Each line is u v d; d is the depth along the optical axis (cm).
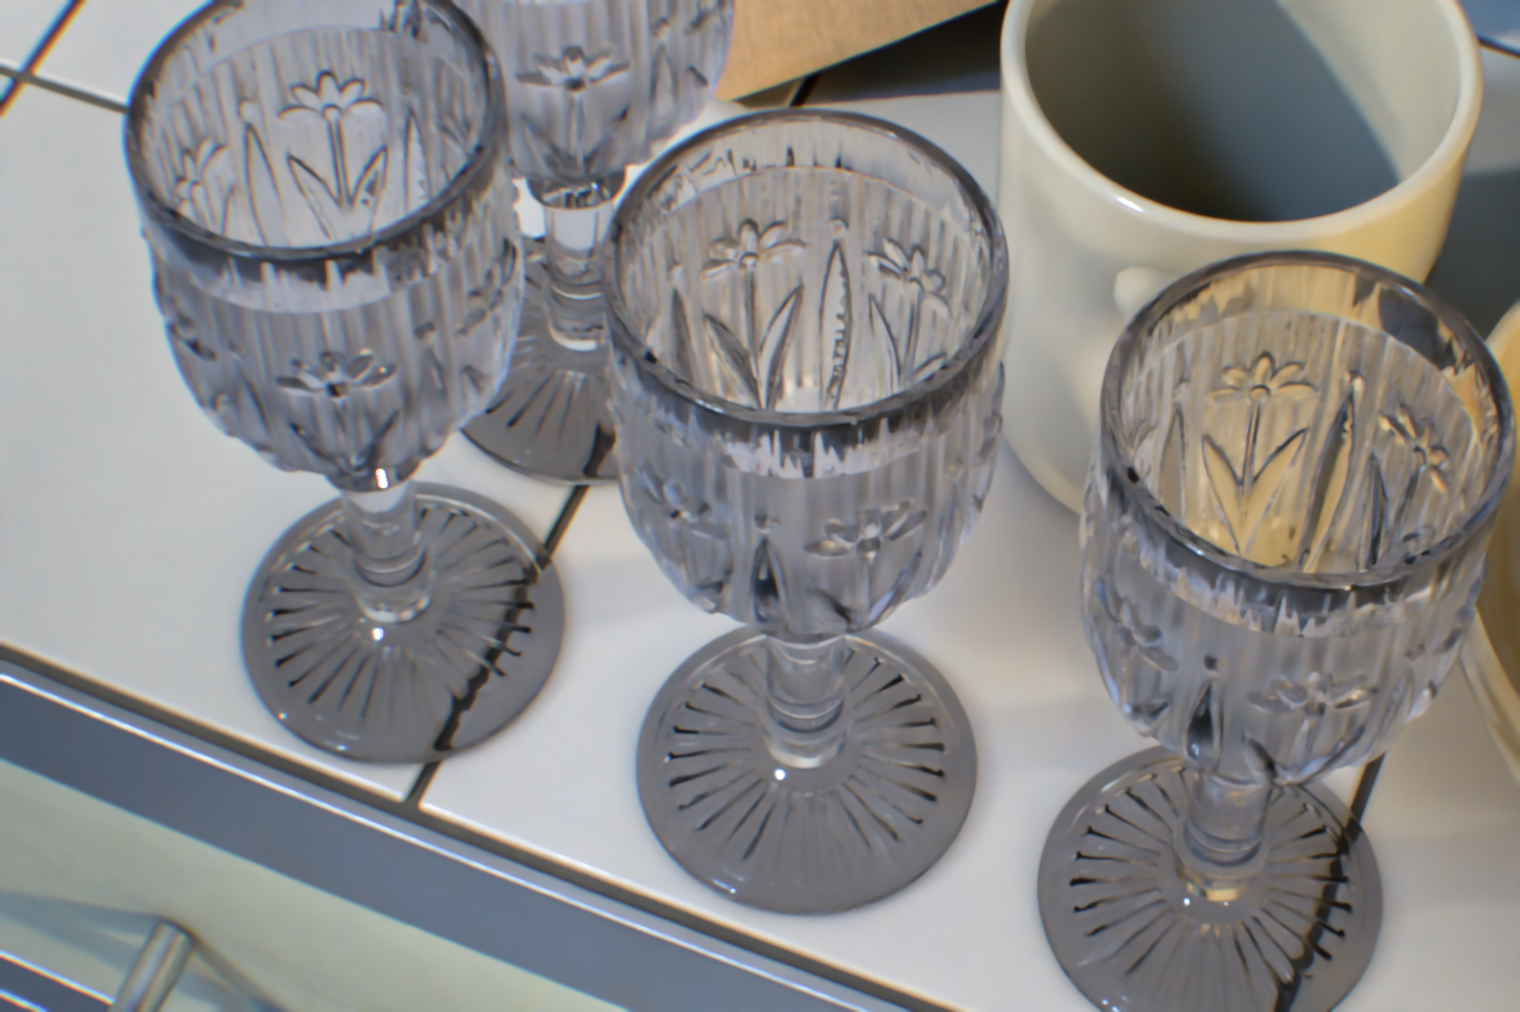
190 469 61.0
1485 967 57.4
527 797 57.9
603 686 59.2
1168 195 63.9
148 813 62.1
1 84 65.7
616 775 58.2
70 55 66.2
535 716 58.7
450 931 61.2
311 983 66.3
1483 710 53.5
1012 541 61.4
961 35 67.9
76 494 60.5
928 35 67.9
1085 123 61.0
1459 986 57.2
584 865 57.3
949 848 57.9
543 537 60.8
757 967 56.4
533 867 57.3
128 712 58.1
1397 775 59.4
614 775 58.2
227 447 61.3
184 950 66.2
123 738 58.2
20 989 73.2
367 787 57.8
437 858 57.3
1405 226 54.7
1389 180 60.6
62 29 66.8
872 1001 56.2
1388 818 58.9
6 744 60.5
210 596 59.5
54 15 66.8
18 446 61.0
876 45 64.8
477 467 61.5
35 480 60.6
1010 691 59.7
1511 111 67.9
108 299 62.9
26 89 65.7
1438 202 55.2
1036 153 54.4
